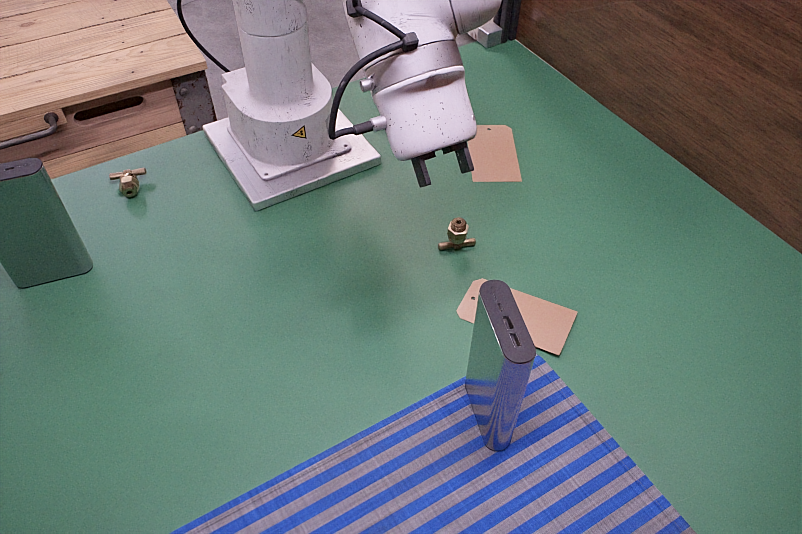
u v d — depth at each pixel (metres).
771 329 0.723
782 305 0.745
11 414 0.648
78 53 1.409
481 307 0.556
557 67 1.044
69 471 0.611
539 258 0.788
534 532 0.575
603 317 0.732
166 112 1.466
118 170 0.883
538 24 1.043
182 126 1.509
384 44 0.504
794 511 0.593
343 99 0.992
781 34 0.714
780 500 0.599
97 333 0.711
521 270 0.775
